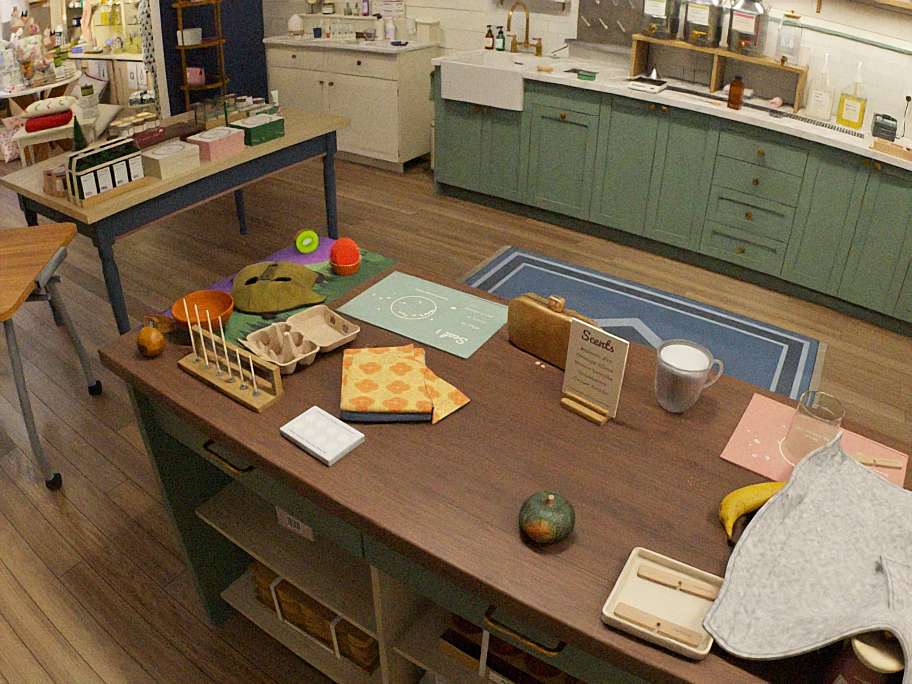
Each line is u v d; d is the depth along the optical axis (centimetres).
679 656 70.0
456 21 438.1
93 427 238.6
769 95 342.5
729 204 329.8
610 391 103.3
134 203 230.0
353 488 93.2
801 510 87.8
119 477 217.3
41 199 234.7
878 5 284.2
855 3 291.2
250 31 529.5
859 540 82.3
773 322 311.3
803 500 88.7
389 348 120.5
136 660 158.5
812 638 63.6
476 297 138.1
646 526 87.4
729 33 321.1
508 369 117.8
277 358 116.0
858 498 88.8
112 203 222.9
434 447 100.7
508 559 83.0
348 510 90.5
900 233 280.9
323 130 300.3
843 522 85.4
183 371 115.5
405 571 100.4
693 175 334.5
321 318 129.3
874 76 301.4
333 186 326.8
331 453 97.3
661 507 90.3
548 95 360.6
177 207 254.1
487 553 83.8
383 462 97.8
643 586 78.4
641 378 115.9
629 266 357.4
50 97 521.7
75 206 222.0
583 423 105.7
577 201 381.6
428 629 126.2
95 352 281.1
